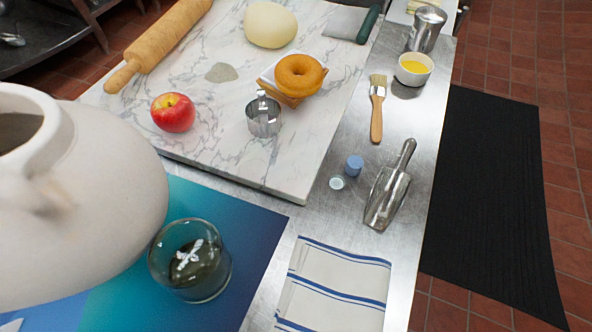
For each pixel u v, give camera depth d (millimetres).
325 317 435
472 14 2607
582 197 1633
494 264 1406
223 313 441
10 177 273
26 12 1979
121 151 358
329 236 513
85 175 321
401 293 466
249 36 731
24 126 423
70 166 317
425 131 652
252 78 687
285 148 581
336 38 783
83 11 1917
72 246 319
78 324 432
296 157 570
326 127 614
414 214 541
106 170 336
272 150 577
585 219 1564
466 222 1519
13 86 334
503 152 1776
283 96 608
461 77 2146
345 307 441
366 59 743
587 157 1779
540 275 1390
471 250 1436
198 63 708
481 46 2357
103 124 363
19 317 440
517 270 1393
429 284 1350
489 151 1777
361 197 556
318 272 472
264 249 495
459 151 1768
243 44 755
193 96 648
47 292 340
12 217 294
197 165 568
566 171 1721
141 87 658
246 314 442
